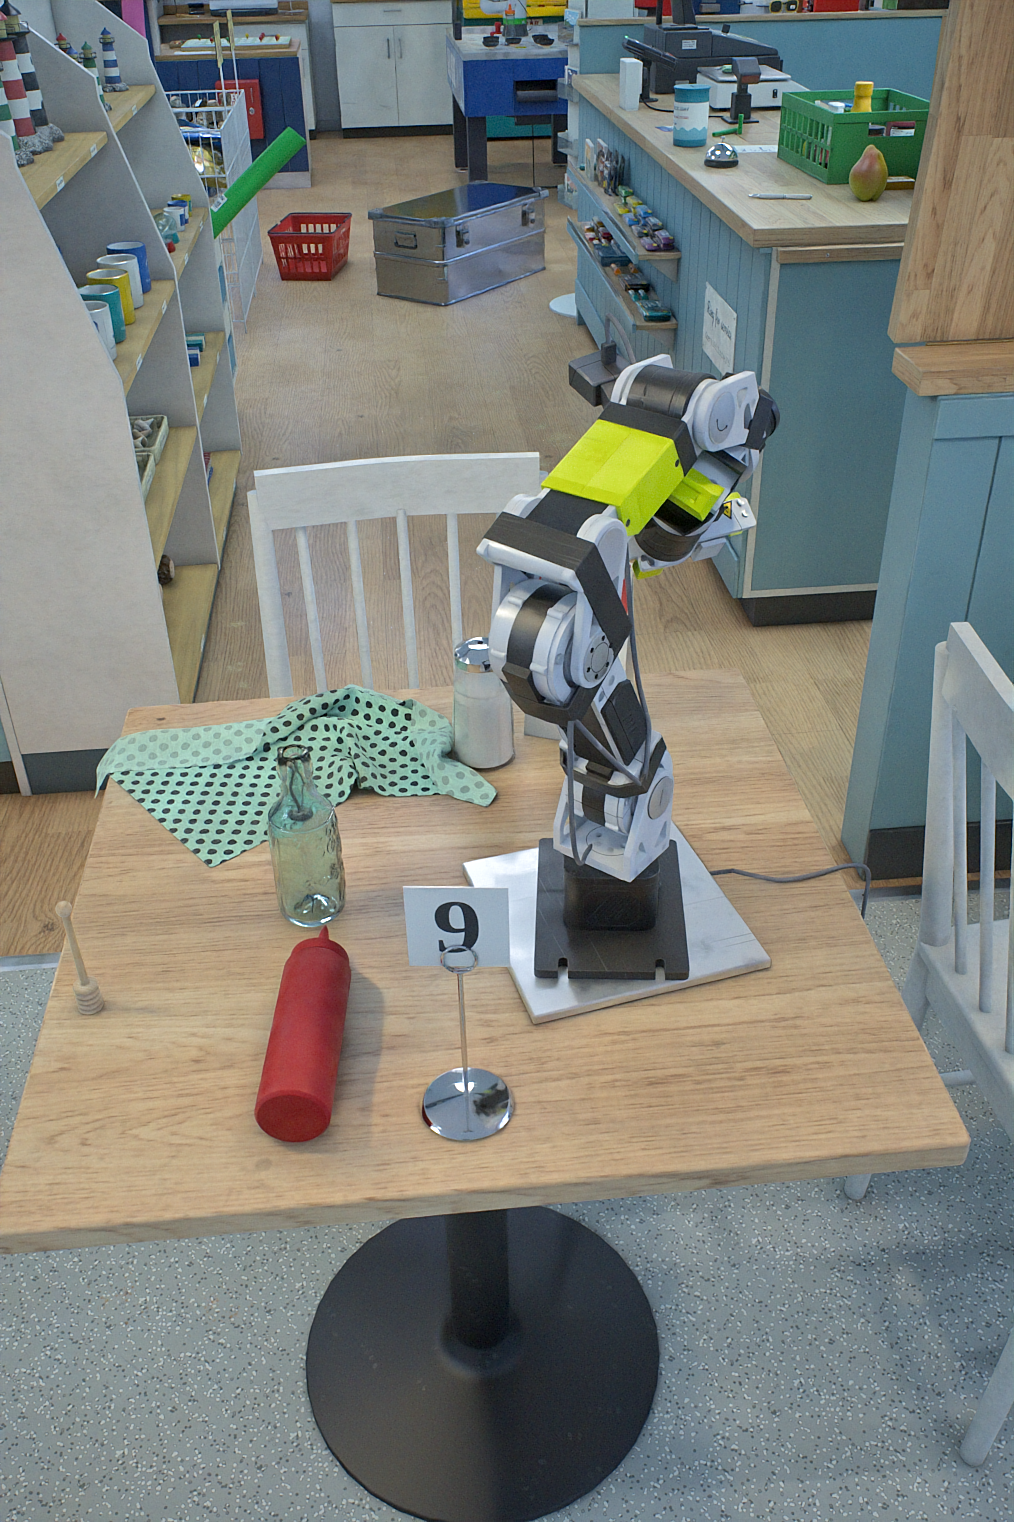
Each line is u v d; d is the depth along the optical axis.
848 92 3.257
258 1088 1.006
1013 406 1.895
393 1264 1.708
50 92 2.653
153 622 2.452
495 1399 1.545
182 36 9.410
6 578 2.375
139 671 2.505
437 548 3.583
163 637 2.471
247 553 3.579
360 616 1.802
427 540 3.628
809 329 2.769
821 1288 1.681
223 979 1.107
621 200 3.953
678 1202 1.796
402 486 1.738
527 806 1.307
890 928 2.256
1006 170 1.806
